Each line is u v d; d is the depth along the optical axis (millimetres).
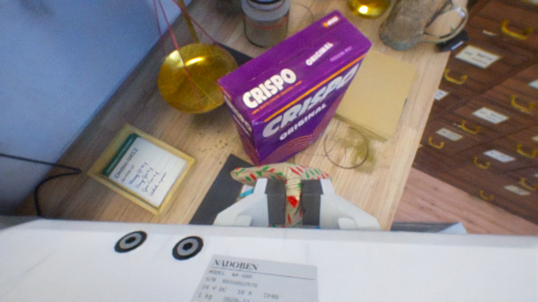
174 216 376
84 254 57
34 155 369
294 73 209
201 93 329
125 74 455
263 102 200
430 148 1046
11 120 320
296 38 222
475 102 725
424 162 1173
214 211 377
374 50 479
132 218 375
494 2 489
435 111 837
